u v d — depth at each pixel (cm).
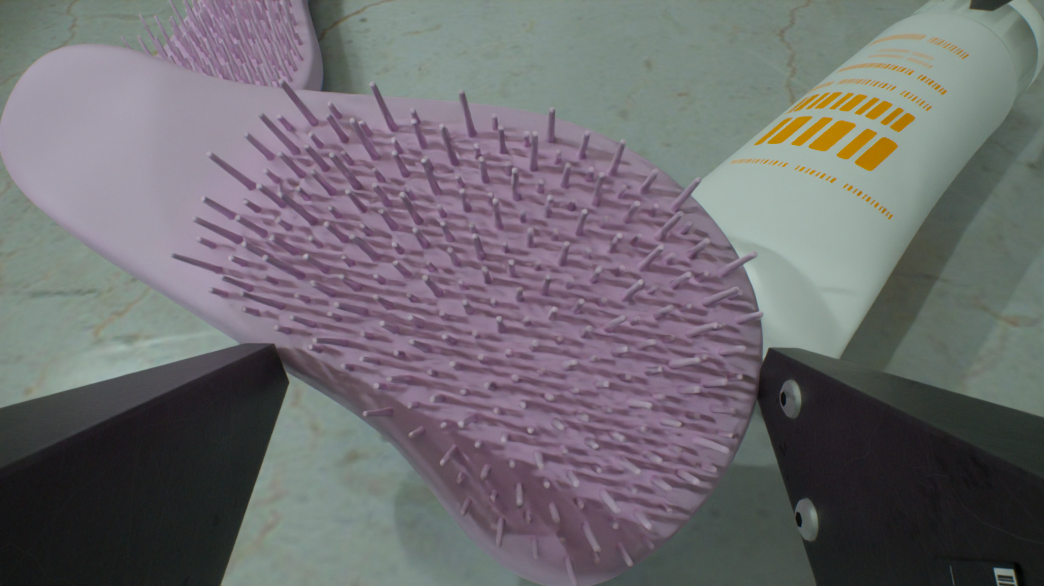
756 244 18.6
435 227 12.3
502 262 12.2
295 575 17.1
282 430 19.5
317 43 28.1
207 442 9.2
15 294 22.9
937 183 18.9
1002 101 20.9
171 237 12.2
